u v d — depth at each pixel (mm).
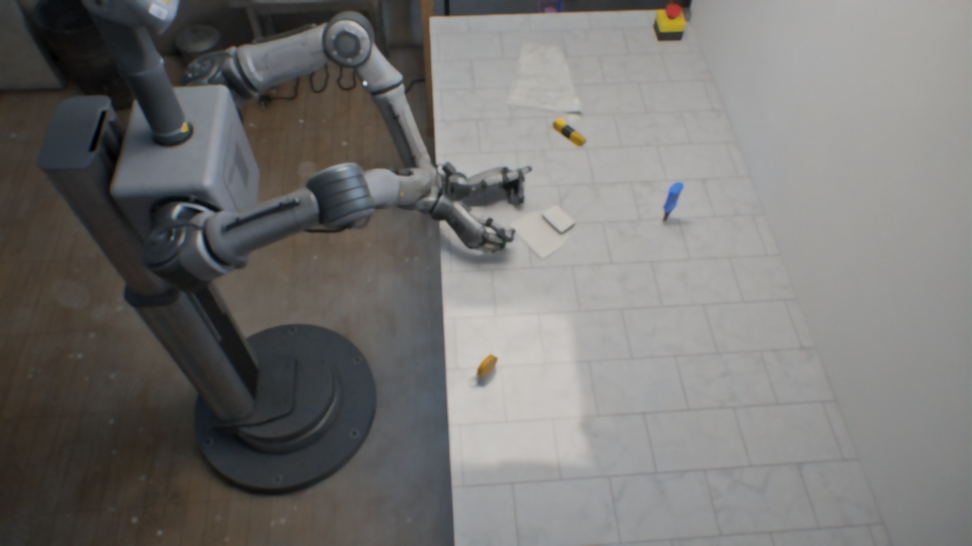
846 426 1301
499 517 1197
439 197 1424
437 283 2409
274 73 1344
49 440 2070
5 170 2666
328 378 2043
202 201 1157
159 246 1098
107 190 1195
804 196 1408
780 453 1270
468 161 1665
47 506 1962
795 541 1183
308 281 2404
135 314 2318
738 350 1389
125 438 2078
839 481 1243
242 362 1885
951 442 1027
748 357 1380
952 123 991
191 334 1565
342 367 2168
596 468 1249
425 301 2366
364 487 2008
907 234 1100
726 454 1267
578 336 1400
